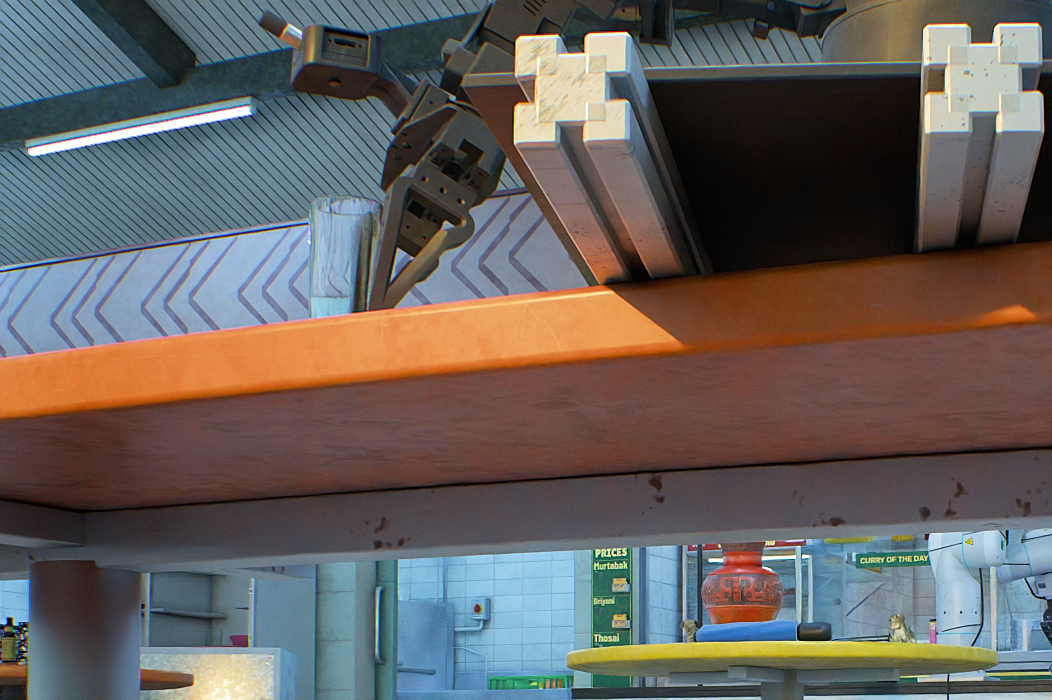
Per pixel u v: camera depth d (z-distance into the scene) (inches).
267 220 337.25
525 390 34.29
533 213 286.79
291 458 41.82
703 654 136.88
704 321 31.11
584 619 280.99
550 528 45.24
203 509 48.94
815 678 151.73
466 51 42.85
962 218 29.17
